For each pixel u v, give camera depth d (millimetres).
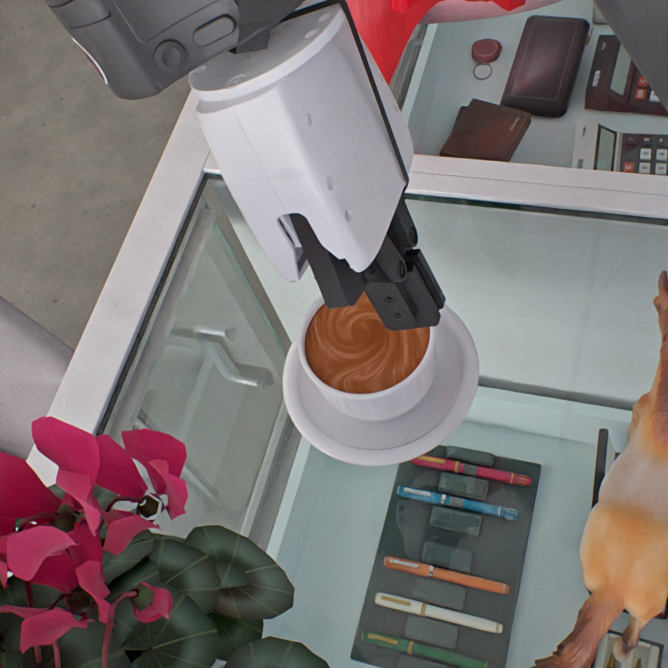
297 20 376
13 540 295
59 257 2057
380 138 413
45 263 2057
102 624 398
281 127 357
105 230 2067
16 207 2163
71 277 2020
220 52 343
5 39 2487
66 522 333
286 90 354
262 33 341
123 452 385
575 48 1311
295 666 447
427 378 599
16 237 2115
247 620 473
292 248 398
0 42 2485
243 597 469
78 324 1952
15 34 2488
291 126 358
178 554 462
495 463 1044
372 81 395
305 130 362
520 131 1236
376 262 432
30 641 332
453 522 1009
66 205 2132
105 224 2076
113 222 2074
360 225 393
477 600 974
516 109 1289
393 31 746
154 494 390
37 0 2542
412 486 1052
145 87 343
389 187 420
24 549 303
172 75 344
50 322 1970
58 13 335
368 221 399
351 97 390
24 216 2143
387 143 420
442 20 821
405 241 454
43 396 1041
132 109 2244
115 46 332
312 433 637
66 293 2001
